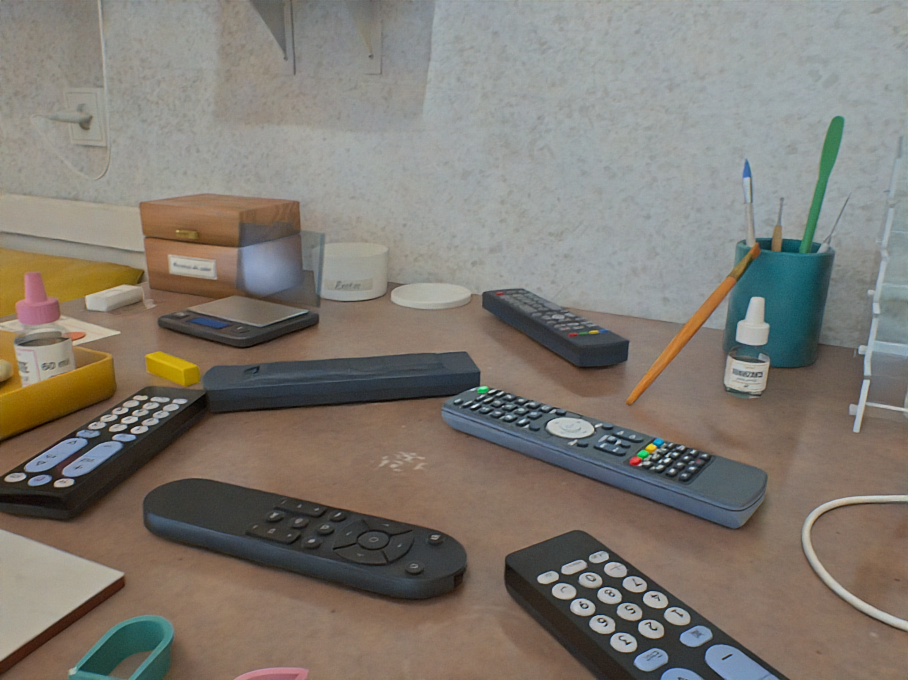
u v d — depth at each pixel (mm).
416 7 811
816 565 350
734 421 519
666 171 733
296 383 521
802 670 288
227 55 954
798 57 652
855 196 661
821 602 329
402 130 862
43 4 1091
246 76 949
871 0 615
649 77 716
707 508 382
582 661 284
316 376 531
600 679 276
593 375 604
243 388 513
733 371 556
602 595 299
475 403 492
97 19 1047
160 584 334
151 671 271
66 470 393
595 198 775
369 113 877
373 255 812
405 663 289
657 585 308
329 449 467
